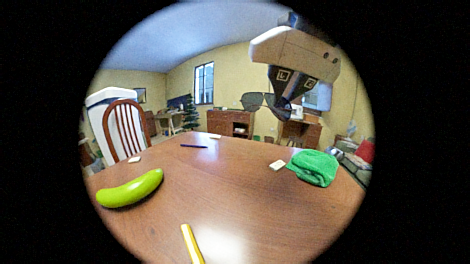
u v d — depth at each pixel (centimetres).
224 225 8.8
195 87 243.9
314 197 10.1
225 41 135.4
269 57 6.6
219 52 168.1
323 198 9.0
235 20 70.0
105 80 83.0
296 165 19.3
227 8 46.0
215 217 10.0
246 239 6.7
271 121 186.6
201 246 5.8
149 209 8.7
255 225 8.5
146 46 86.8
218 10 49.3
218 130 197.3
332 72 5.1
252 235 7.2
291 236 5.7
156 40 83.4
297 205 9.9
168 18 45.7
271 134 196.2
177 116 314.0
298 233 5.7
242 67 166.3
